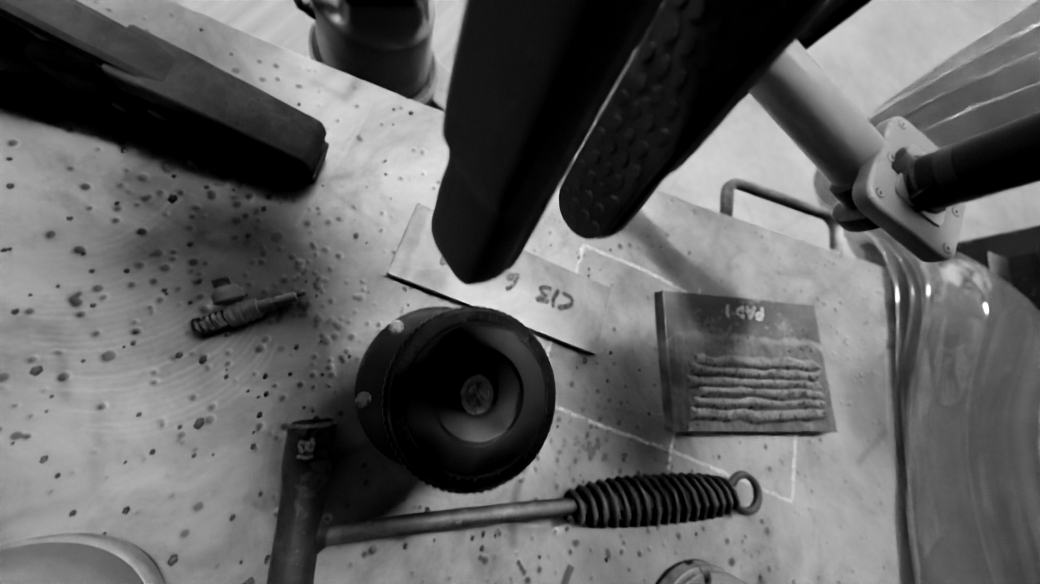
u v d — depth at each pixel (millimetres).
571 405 251
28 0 161
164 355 191
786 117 211
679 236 310
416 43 298
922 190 197
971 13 2542
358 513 202
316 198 228
